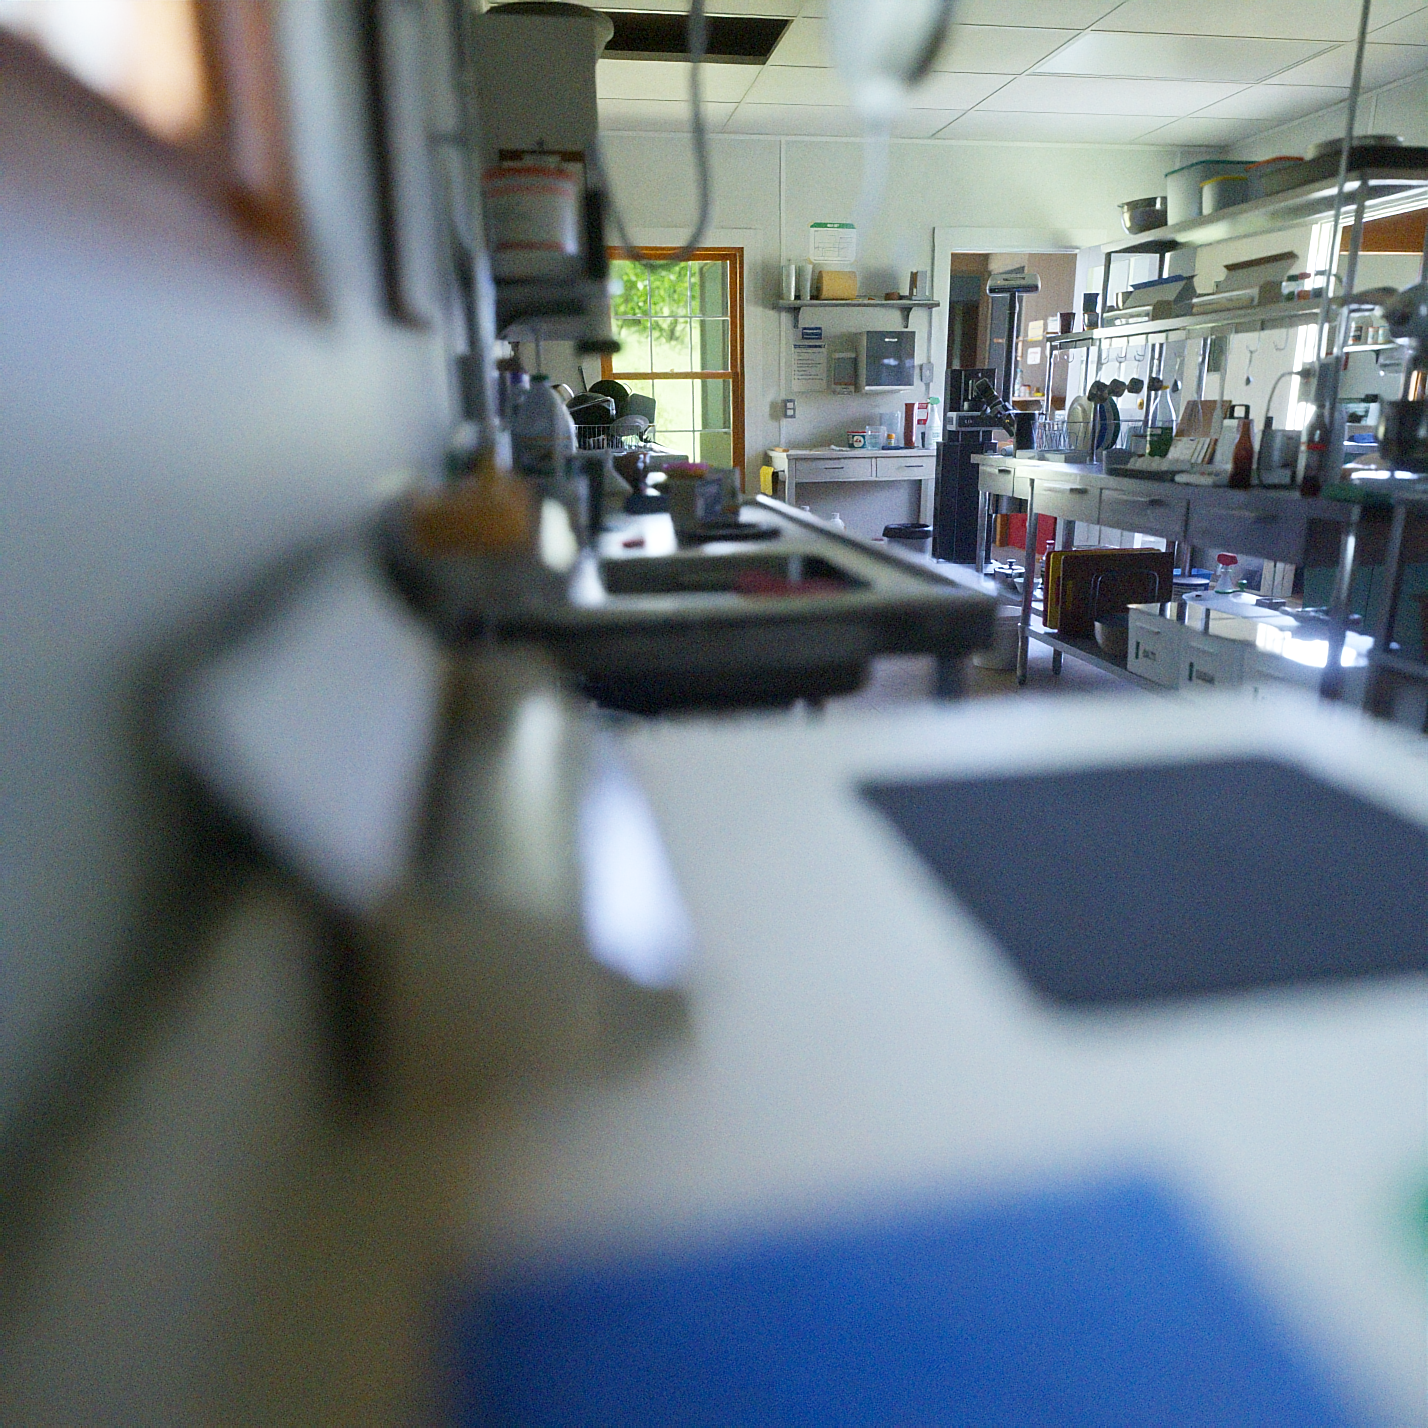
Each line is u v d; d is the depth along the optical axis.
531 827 0.418
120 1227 0.183
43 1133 0.231
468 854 0.387
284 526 0.415
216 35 0.498
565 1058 0.344
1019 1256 0.261
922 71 0.845
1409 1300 0.261
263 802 0.417
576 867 0.399
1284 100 5.383
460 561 0.725
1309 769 0.622
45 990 0.236
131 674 0.294
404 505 0.877
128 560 0.258
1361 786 0.594
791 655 1.253
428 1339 0.254
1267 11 4.145
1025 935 0.433
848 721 0.745
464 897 0.322
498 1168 0.311
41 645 0.212
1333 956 0.413
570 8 3.091
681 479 2.283
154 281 0.288
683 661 1.233
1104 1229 0.269
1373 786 0.593
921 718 0.750
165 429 0.289
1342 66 4.844
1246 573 6.251
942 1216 0.274
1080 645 3.882
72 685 0.258
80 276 0.241
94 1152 0.201
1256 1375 0.228
